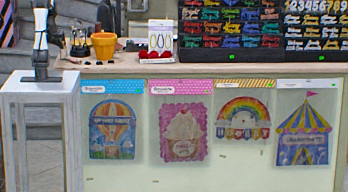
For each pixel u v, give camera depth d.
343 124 3.778
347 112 3.757
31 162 4.605
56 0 5.716
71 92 3.139
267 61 3.697
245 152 3.815
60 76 3.370
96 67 3.573
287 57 3.704
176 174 3.831
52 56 5.321
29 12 5.808
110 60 3.638
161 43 3.783
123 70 3.582
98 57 3.695
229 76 3.650
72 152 3.231
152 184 3.842
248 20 3.754
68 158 3.240
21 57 5.373
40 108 5.223
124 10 4.892
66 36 5.483
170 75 3.627
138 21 4.890
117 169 3.800
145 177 3.825
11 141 3.215
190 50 3.651
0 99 3.138
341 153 3.833
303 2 3.783
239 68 3.619
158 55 3.668
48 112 5.139
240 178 3.864
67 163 3.248
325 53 3.710
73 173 3.266
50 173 4.441
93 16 5.428
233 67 3.618
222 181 3.863
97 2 5.325
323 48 3.723
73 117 3.212
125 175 3.814
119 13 4.766
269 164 3.847
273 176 3.873
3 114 3.161
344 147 3.823
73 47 3.964
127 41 3.895
